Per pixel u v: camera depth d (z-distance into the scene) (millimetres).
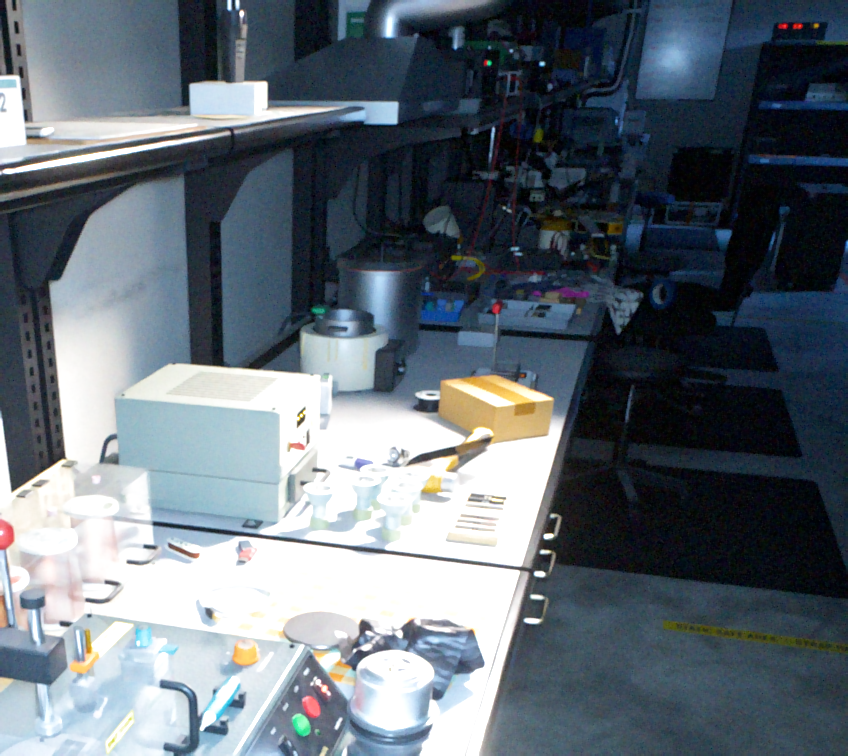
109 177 1090
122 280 2133
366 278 2520
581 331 2878
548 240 3857
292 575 1513
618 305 3285
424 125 2722
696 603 3247
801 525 3780
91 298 2023
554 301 3107
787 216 7977
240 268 2756
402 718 1041
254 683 1069
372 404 2273
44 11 1718
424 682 1035
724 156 10229
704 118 10395
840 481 4181
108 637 1153
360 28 2703
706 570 3448
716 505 3948
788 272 7698
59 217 1464
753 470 4292
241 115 1619
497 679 1271
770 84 9923
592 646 3010
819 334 6398
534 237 3972
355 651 1235
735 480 4182
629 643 3025
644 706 2732
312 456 1765
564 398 2313
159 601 1450
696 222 10575
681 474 4242
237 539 1637
